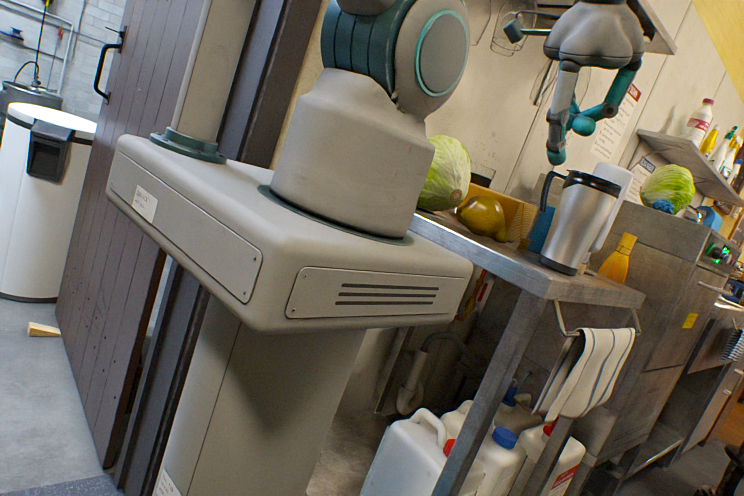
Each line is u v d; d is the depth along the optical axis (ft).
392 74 1.441
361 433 4.584
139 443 3.847
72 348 5.209
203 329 1.649
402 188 1.536
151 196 1.560
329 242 1.263
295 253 1.162
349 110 1.433
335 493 3.685
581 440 4.722
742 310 6.445
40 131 5.359
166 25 4.160
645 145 7.051
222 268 1.280
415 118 1.564
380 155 1.459
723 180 7.758
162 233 1.508
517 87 4.711
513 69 4.573
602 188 2.616
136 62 4.688
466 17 1.523
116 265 4.387
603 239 3.000
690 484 8.021
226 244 1.275
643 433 5.599
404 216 1.599
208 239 1.332
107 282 4.532
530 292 2.477
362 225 1.508
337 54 1.541
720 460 9.586
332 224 1.479
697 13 6.508
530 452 4.208
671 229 4.358
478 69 4.280
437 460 3.125
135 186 1.643
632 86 6.109
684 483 7.977
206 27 1.740
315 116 1.476
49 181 5.795
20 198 5.762
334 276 1.282
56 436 4.272
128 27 5.067
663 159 7.674
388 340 4.971
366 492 3.478
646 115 6.701
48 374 5.004
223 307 1.550
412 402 5.355
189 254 1.390
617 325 3.467
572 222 2.694
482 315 5.642
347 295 1.350
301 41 3.119
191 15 3.747
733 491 6.625
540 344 5.117
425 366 5.598
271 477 1.630
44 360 5.191
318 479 3.767
